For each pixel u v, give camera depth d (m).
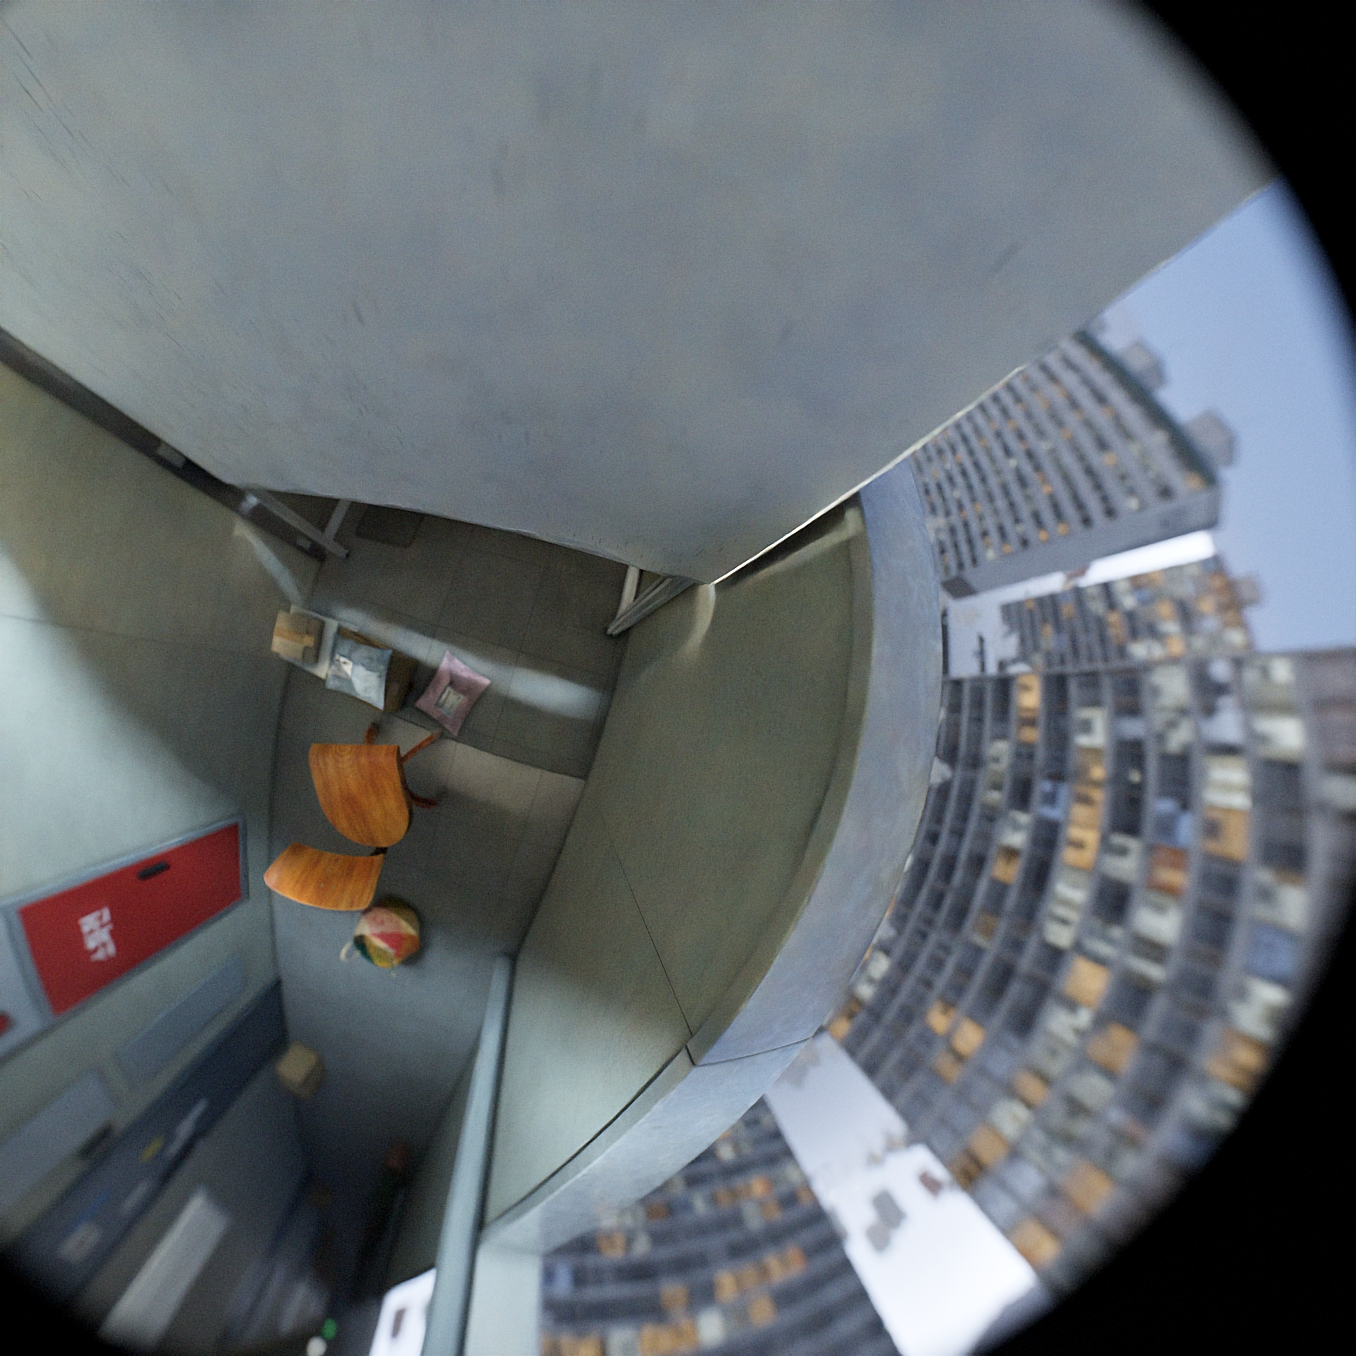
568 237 0.094
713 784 0.388
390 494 0.525
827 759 0.202
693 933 0.241
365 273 0.112
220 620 0.825
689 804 0.427
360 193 0.055
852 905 0.124
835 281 0.059
